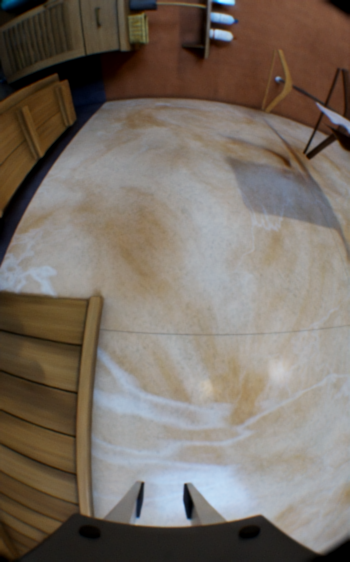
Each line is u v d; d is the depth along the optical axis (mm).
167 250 461
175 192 547
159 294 415
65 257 457
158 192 547
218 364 352
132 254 457
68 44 398
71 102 663
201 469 258
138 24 372
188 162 619
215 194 545
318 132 963
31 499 178
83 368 322
